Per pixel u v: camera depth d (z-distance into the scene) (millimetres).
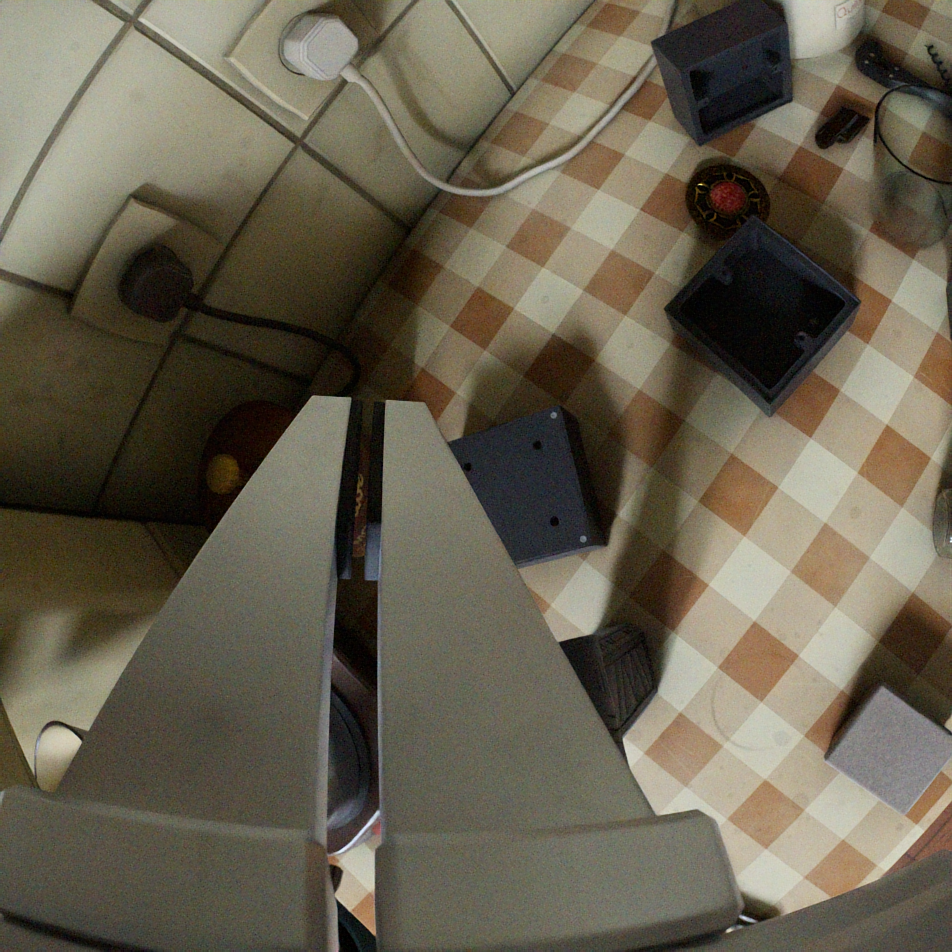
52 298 292
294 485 83
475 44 407
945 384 319
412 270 482
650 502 389
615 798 51
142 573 345
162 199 313
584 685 245
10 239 250
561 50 456
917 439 324
